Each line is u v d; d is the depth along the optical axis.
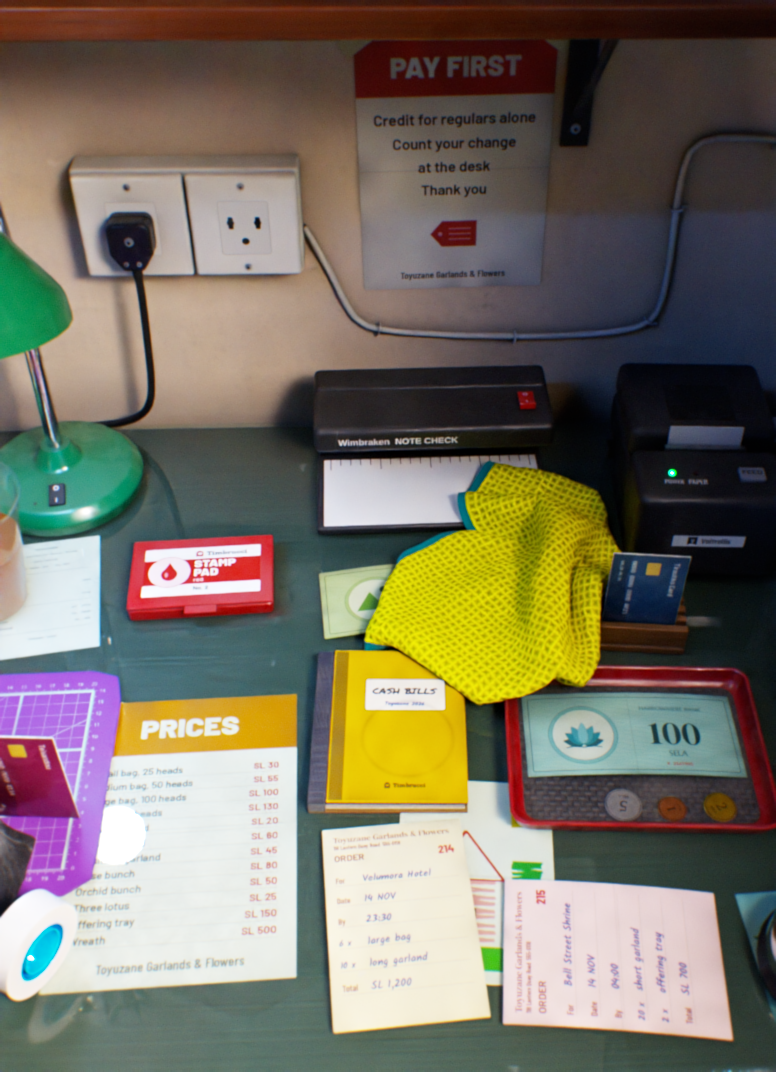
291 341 1.008
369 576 0.905
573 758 0.779
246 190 0.873
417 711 0.800
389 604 0.857
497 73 0.852
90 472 0.956
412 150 0.890
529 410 0.933
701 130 0.890
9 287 0.637
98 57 0.834
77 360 1.013
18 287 0.642
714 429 0.888
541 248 0.953
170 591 0.877
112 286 0.964
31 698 0.816
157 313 0.983
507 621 0.846
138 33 0.620
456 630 0.841
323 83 0.853
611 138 0.891
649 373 0.943
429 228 0.937
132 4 0.614
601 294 0.987
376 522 0.940
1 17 0.611
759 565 0.896
